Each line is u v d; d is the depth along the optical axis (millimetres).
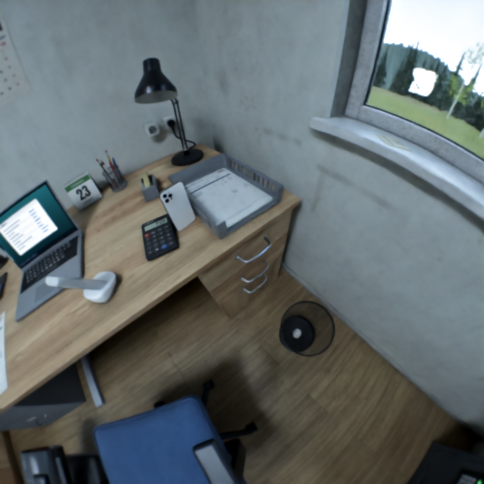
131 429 318
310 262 921
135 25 354
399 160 313
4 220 282
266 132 642
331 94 382
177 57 550
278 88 475
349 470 419
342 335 905
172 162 752
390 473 354
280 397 714
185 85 667
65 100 373
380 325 706
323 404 673
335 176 526
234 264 574
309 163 578
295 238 911
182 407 389
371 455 450
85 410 548
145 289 374
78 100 409
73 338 278
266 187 583
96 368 729
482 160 248
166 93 441
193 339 912
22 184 395
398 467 364
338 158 480
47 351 242
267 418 646
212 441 223
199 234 482
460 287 330
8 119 244
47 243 407
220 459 198
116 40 355
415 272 448
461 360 372
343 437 544
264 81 492
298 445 545
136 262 422
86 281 290
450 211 293
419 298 470
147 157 781
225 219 508
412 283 474
